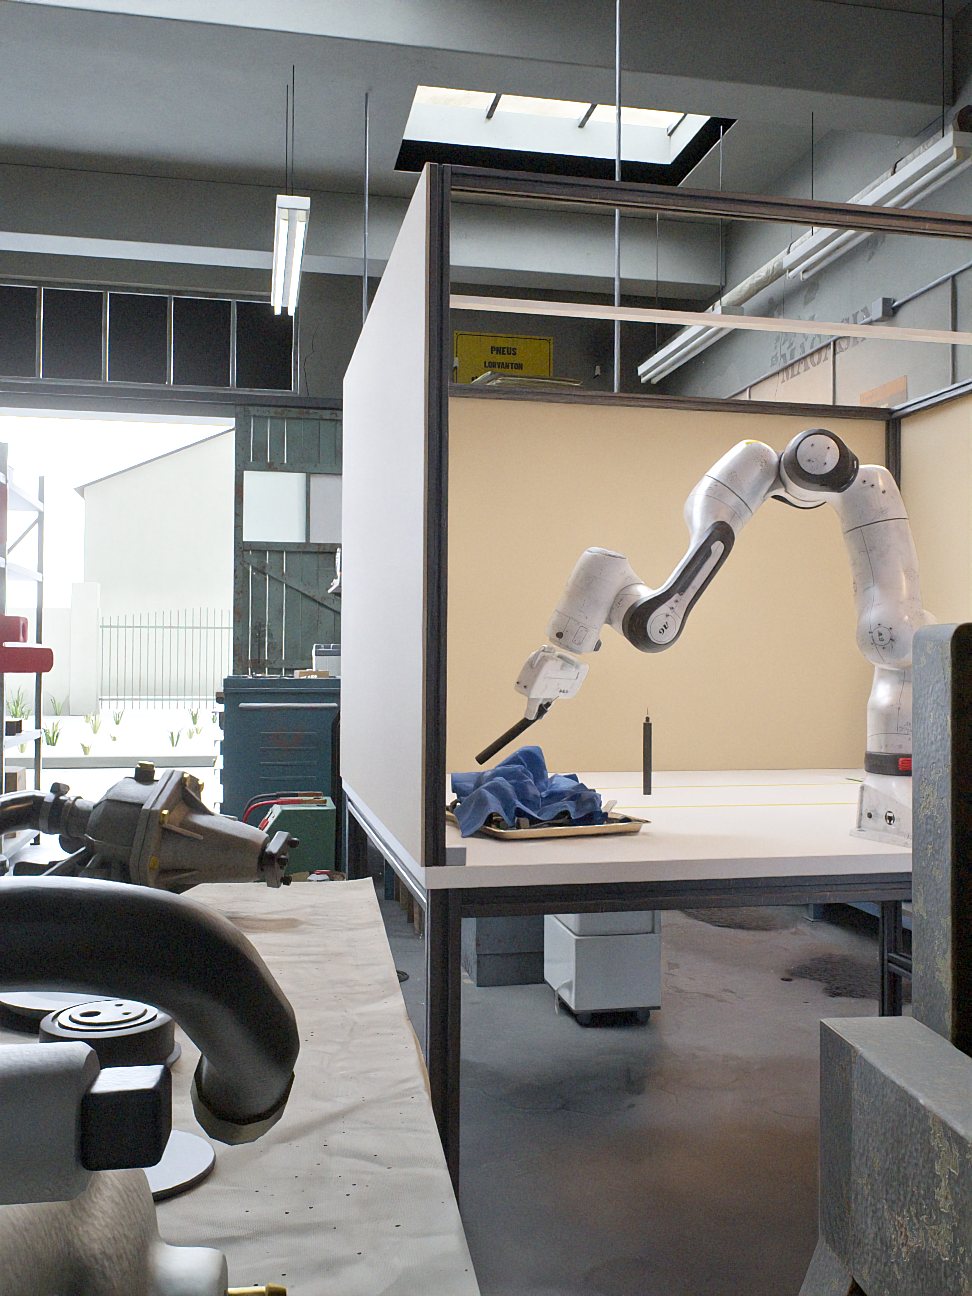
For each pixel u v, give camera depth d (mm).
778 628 3141
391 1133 552
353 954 888
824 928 4389
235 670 7504
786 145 6014
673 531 3082
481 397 2967
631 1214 2107
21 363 7479
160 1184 490
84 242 6430
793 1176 2268
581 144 6567
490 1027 3177
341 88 5446
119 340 7601
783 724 3140
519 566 2992
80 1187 204
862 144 5522
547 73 4546
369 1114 576
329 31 4292
